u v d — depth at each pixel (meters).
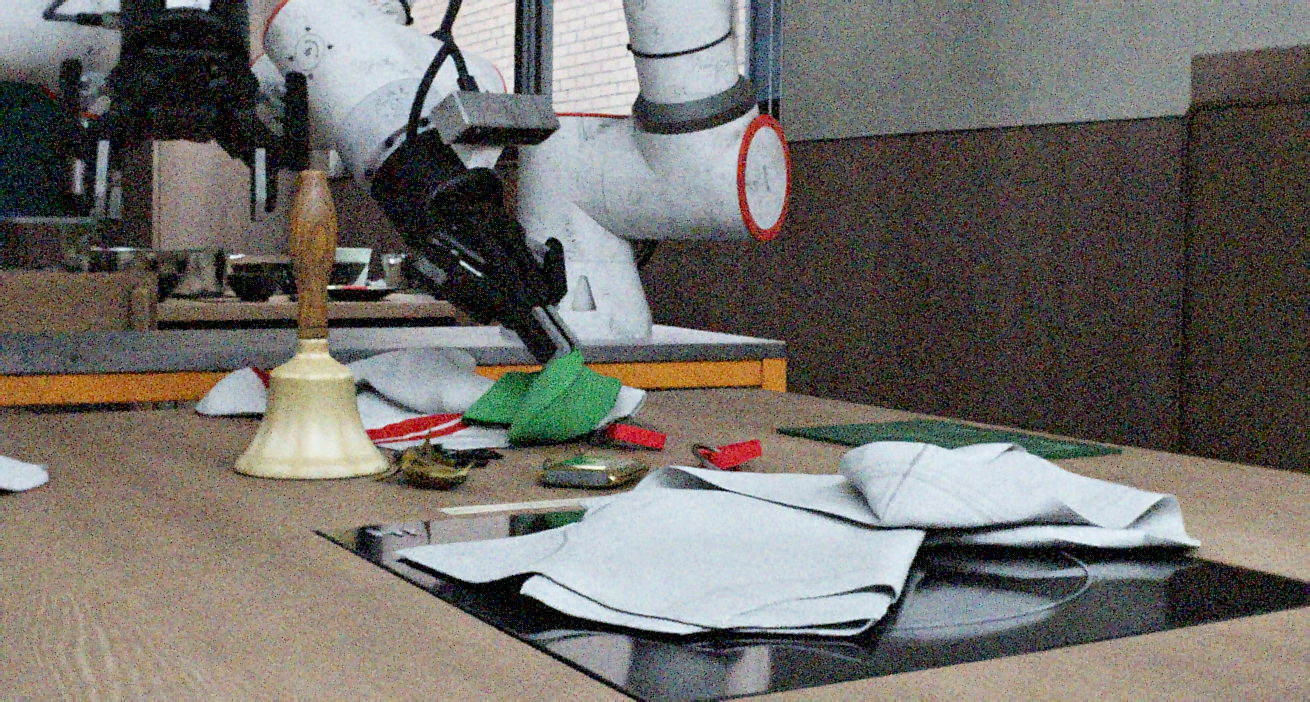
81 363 1.292
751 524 0.685
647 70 1.474
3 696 0.441
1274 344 1.507
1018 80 2.105
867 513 0.683
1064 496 0.720
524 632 0.531
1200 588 0.609
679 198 1.509
